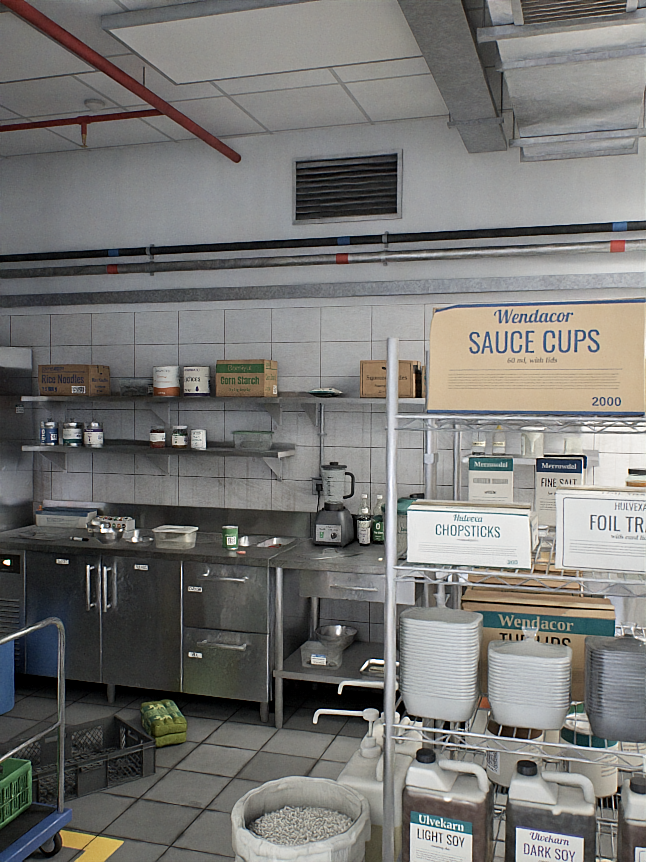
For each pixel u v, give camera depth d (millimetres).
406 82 4082
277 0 3162
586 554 1738
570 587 2218
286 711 4528
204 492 5099
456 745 1768
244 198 4959
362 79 4047
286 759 3925
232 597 4315
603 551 1726
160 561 4429
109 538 4608
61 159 5313
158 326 5152
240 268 4943
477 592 2155
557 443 4482
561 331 1762
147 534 4997
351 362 4800
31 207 5389
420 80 4056
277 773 3777
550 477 2363
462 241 4593
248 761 3901
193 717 4435
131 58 3813
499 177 4524
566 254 4436
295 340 4895
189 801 3510
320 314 4845
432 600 2252
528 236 4490
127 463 5247
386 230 4715
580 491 1774
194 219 5058
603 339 1737
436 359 1850
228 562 4302
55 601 4628
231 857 3083
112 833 3248
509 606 2025
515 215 4506
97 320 5275
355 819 2045
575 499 1740
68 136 4955
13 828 2950
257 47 3557
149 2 3273
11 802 2991
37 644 4672
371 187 4707
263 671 4278
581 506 1738
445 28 2986
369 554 4375
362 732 4248
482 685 1993
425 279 4609
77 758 3913
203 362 5072
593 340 1743
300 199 4828
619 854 1754
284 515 4926
